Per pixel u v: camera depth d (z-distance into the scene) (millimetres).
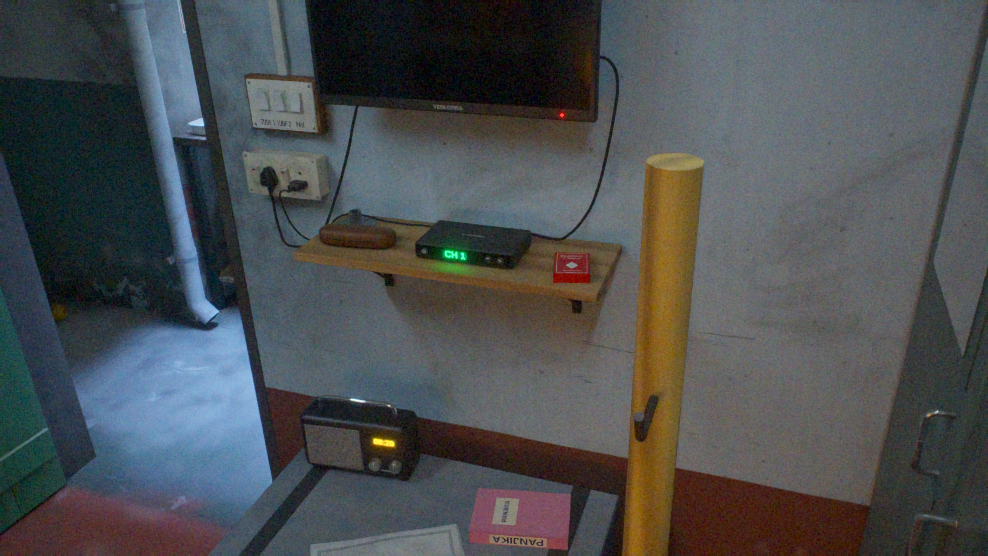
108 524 2434
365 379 1978
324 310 1926
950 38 1253
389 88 1474
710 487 1773
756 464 1708
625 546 454
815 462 1658
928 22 1253
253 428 2848
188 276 3382
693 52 1389
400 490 1768
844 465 1638
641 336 389
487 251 1487
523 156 1580
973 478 946
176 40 3241
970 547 923
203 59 1727
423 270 1504
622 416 1770
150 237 3446
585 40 1318
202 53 1722
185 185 3399
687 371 1666
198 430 2845
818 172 1406
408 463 1759
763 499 1740
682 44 1390
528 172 1591
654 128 1469
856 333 1509
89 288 3718
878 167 1370
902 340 1486
